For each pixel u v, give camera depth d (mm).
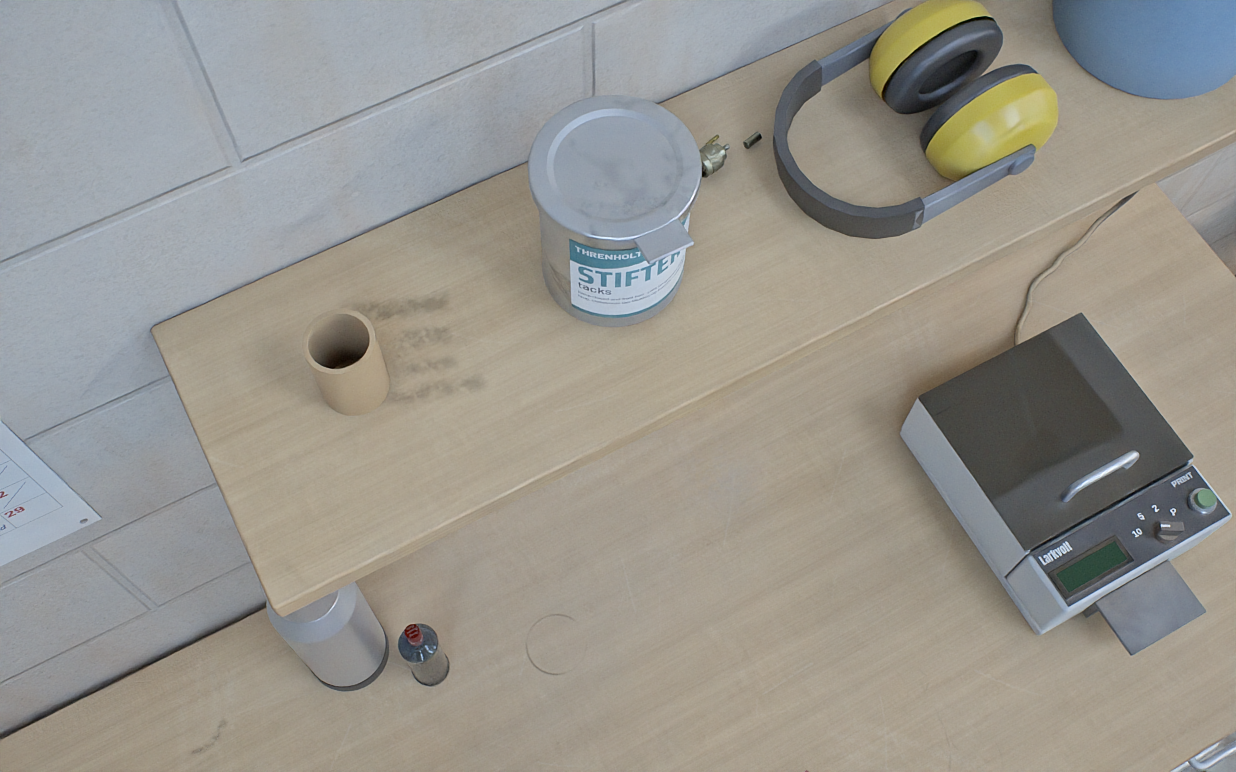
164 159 777
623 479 1477
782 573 1432
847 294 917
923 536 1451
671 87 984
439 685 1377
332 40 764
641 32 907
